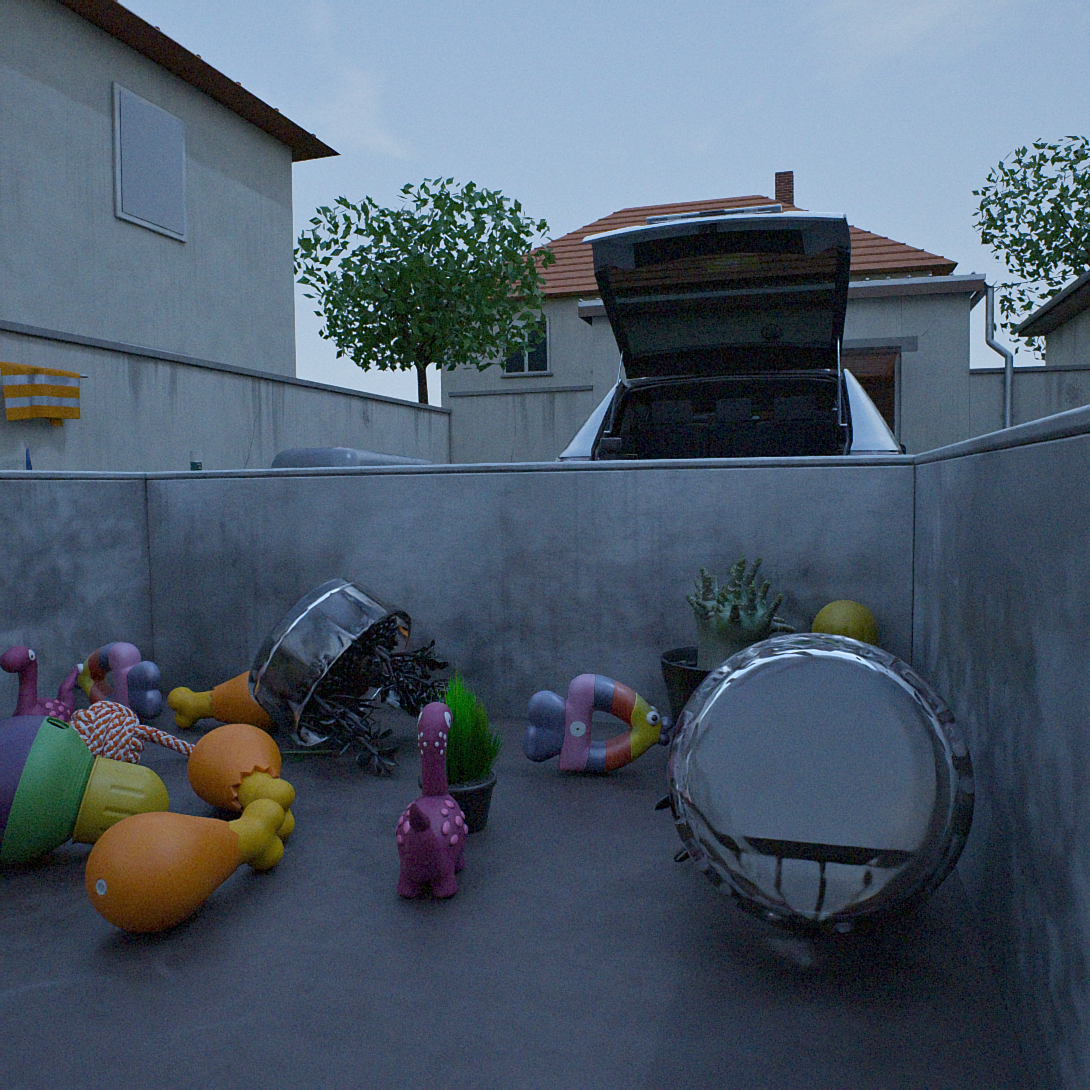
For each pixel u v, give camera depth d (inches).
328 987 21.25
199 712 44.18
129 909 22.59
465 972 21.90
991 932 21.84
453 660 47.76
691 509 43.36
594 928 24.06
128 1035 19.25
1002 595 21.42
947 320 344.09
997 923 21.17
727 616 35.02
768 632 35.12
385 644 42.66
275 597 50.87
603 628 45.12
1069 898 15.30
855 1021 19.50
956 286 336.86
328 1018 19.96
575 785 35.84
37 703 40.46
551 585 45.80
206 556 52.13
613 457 65.31
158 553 53.18
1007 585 20.88
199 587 52.43
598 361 387.36
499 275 612.83
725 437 193.75
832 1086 17.34
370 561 48.86
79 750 28.72
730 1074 17.82
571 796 34.56
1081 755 14.85
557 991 21.01
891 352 334.74
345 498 49.06
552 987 21.18
